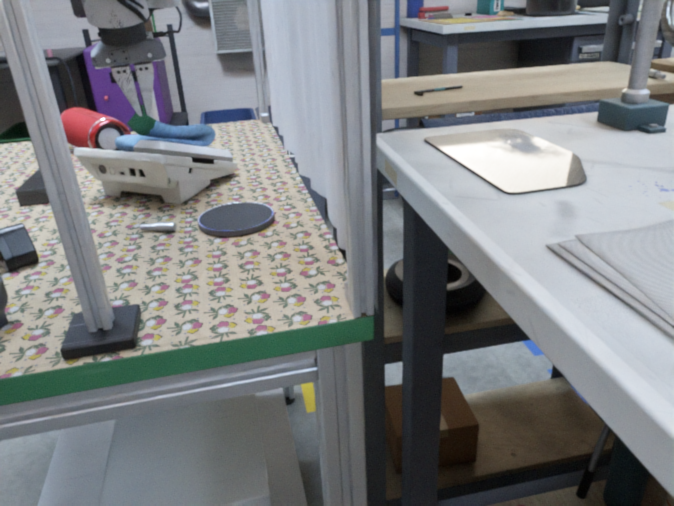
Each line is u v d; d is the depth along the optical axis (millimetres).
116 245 675
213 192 832
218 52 2630
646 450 263
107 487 864
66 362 465
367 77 414
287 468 1074
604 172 560
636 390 271
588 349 302
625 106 689
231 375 525
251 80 2830
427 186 546
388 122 3075
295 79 823
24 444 1483
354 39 405
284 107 988
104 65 710
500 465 1200
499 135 693
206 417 995
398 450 1160
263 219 704
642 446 266
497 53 3033
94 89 2125
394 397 1249
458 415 1189
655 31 665
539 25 2352
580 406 1350
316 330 501
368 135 434
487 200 505
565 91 841
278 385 530
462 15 2780
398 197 3021
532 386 1423
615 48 1088
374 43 406
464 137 692
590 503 981
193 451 924
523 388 1418
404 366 859
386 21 2841
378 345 966
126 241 684
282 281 574
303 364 538
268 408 1229
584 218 459
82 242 448
